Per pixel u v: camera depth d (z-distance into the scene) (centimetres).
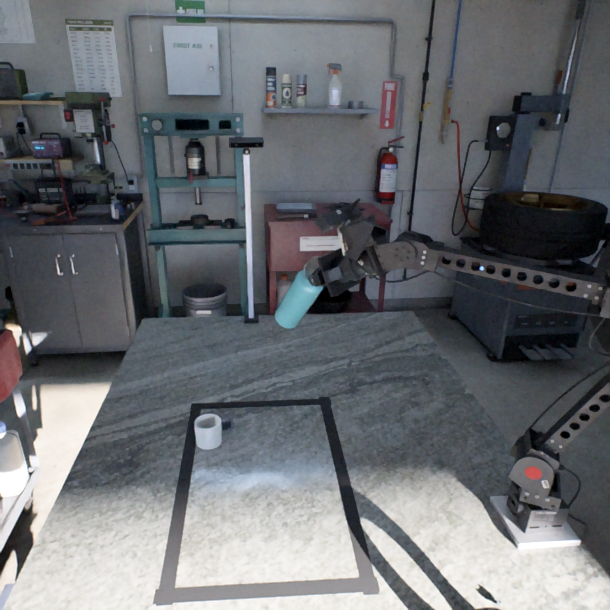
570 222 278.3
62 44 299.2
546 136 355.4
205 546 101.3
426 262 93.1
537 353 303.0
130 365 168.1
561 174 368.1
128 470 121.4
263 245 364.2
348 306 343.2
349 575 95.5
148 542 102.0
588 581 95.0
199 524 106.4
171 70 299.8
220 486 116.8
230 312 384.2
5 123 312.8
